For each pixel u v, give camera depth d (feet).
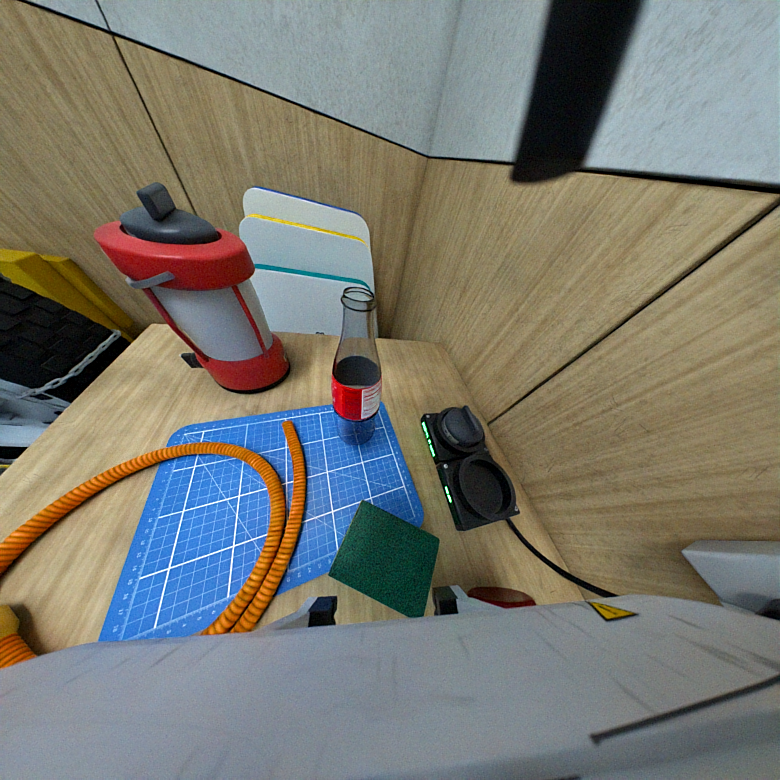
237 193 1.732
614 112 0.592
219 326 0.665
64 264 1.792
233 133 1.476
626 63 0.560
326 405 0.991
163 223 0.483
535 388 0.898
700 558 0.424
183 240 0.506
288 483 0.731
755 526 0.412
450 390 1.306
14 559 0.474
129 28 1.103
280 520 0.625
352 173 1.778
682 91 0.472
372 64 1.361
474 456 0.864
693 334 0.479
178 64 1.220
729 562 0.390
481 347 1.218
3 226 1.589
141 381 0.854
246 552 0.587
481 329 1.211
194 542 0.574
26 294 1.217
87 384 1.371
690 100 0.462
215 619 0.495
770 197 0.381
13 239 1.659
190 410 0.825
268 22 1.175
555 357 0.799
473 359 1.297
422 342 1.610
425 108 1.563
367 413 0.652
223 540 0.592
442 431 0.911
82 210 1.617
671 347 0.513
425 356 1.491
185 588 0.515
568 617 0.164
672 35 0.479
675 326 0.505
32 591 0.458
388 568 0.567
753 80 0.388
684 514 0.503
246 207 1.575
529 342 0.906
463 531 0.775
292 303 1.721
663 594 0.541
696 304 0.473
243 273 0.615
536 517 0.882
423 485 0.856
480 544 0.759
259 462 0.711
